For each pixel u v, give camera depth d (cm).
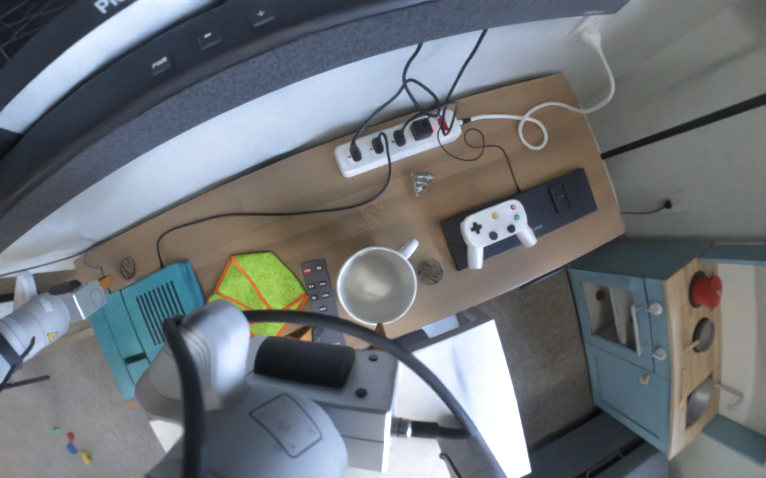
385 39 20.1
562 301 108.0
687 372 55.6
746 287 45.7
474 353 55.7
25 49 7.2
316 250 54.6
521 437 55.3
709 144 50.8
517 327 108.2
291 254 54.7
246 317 12.7
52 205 21.3
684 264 57.0
